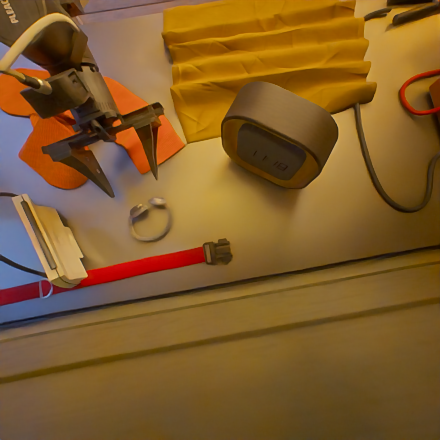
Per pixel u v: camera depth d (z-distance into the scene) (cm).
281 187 37.4
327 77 37.5
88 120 28.4
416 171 37.4
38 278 36.2
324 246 36.1
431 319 11.8
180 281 35.8
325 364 9.3
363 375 8.2
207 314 21.1
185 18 41.6
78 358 14.3
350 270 31.1
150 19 41.8
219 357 11.7
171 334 15.8
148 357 13.3
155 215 37.2
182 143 38.3
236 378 9.4
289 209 36.9
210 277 35.8
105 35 41.5
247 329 14.1
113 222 37.1
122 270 35.7
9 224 37.4
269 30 39.2
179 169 38.1
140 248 36.5
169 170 38.1
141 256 36.4
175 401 8.6
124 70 40.6
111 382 11.1
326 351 10.3
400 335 10.6
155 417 7.9
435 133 38.2
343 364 9.1
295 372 9.1
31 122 38.1
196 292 36.6
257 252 36.2
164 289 35.7
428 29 40.6
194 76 38.1
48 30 21.3
